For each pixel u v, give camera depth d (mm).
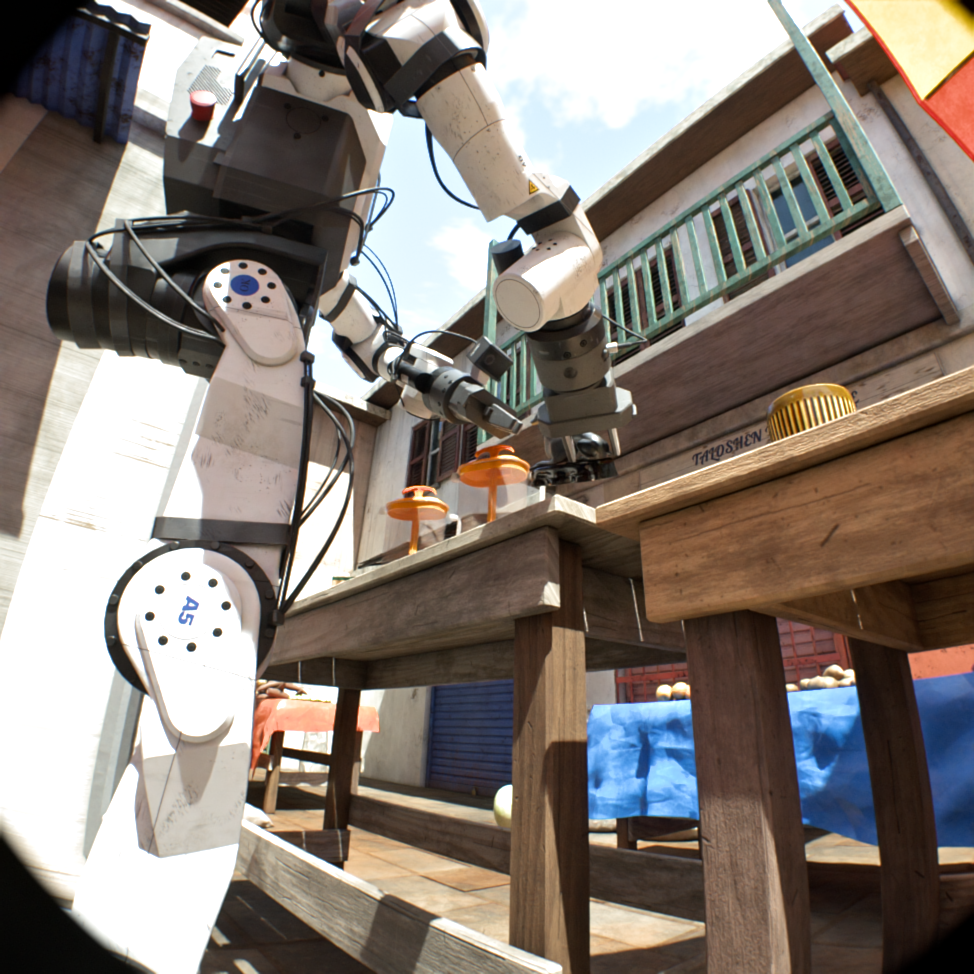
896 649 659
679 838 2718
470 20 468
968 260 2987
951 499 316
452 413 935
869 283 2814
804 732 1569
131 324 563
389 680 1664
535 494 5345
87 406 1629
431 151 566
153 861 377
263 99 654
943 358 2973
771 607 414
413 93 461
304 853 810
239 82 643
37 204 1674
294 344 577
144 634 405
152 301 565
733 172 4721
